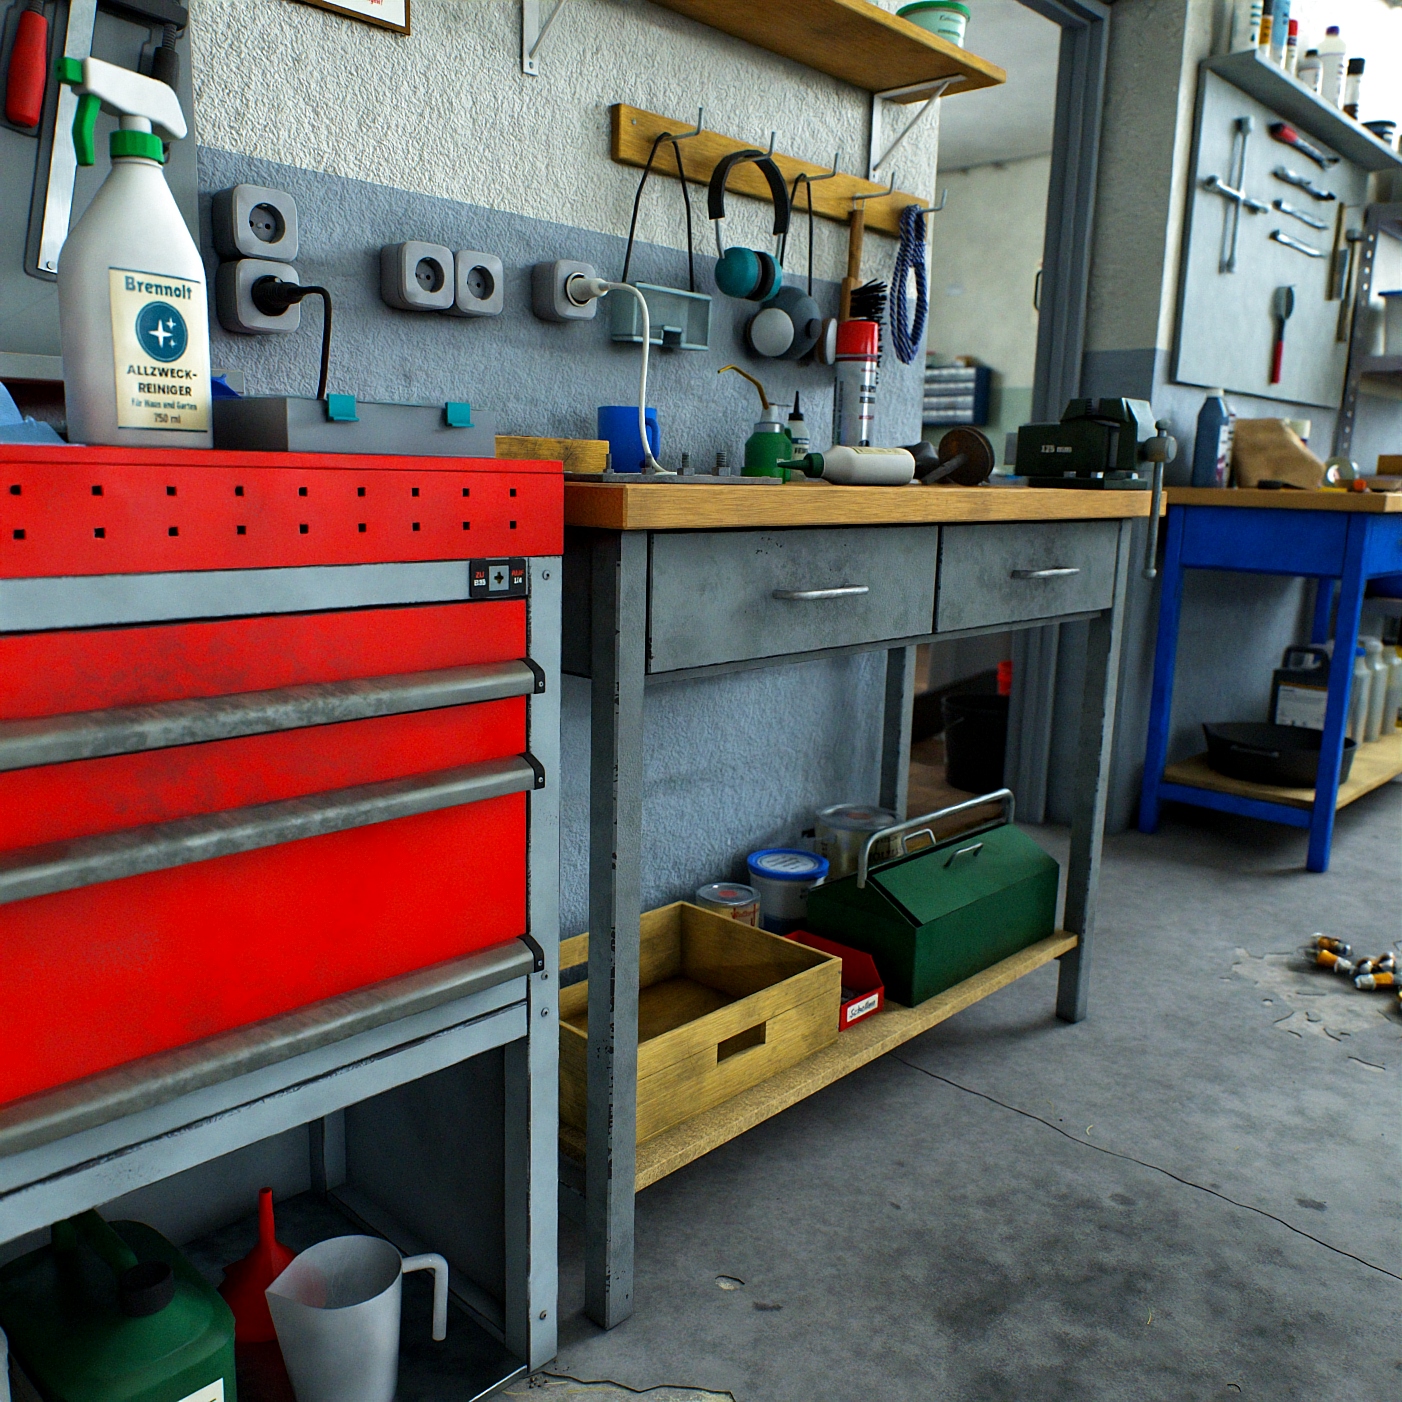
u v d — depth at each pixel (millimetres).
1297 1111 1816
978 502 1533
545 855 1159
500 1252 1311
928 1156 1669
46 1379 989
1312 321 3654
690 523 1163
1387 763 3394
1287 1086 1890
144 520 843
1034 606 1763
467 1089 1317
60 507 803
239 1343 1266
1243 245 3200
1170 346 3021
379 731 1005
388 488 978
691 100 1751
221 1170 1443
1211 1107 1820
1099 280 3044
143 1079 880
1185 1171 1650
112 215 855
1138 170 2946
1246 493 2920
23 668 801
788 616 1357
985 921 1879
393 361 1468
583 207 1640
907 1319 1346
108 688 842
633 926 1247
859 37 1782
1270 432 3127
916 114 2144
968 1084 1869
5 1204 843
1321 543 2851
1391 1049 2024
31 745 786
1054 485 1869
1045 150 6416
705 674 1300
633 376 1749
